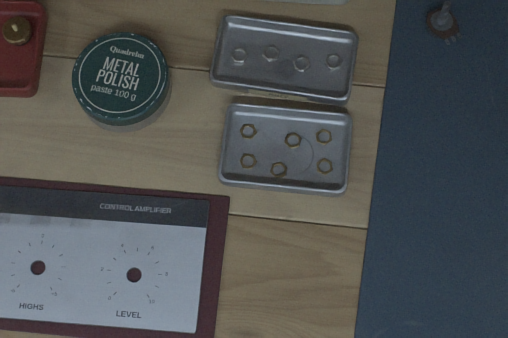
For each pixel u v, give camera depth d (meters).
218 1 0.805
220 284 0.722
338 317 0.709
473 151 0.745
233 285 0.721
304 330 0.707
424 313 0.704
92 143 0.766
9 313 0.715
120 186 0.752
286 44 0.784
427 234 0.724
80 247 0.730
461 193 0.734
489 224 0.725
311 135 0.756
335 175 0.743
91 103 0.744
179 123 0.768
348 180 0.746
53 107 0.778
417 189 0.737
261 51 0.783
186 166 0.755
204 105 0.773
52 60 0.792
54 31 0.802
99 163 0.759
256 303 0.716
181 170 0.754
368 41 0.786
